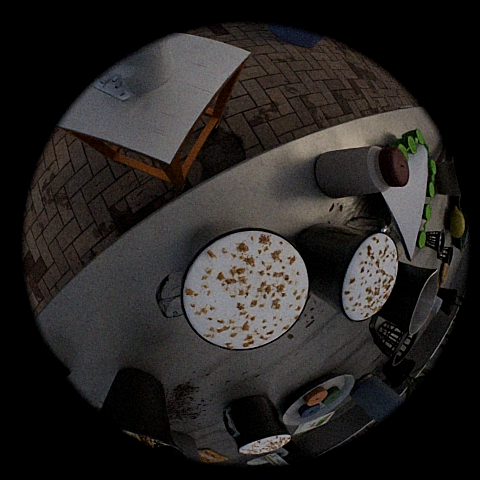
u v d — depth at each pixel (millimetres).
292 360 272
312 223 240
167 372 224
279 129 1054
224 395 254
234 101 959
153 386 195
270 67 956
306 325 265
